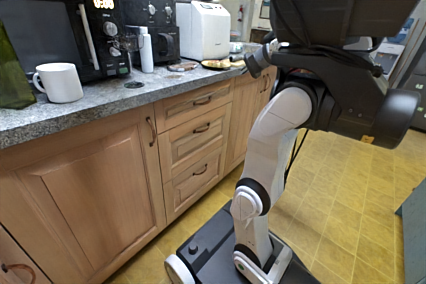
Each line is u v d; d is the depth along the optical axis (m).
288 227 1.299
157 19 0.832
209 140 1.149
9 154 0.453
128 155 0.724
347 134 0.409
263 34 6.290
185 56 1.122
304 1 0.327
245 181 0.650
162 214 1.048
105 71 0.695
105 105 0.564
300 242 1.216
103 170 0.665
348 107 0.372
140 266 1.037
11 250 0.535
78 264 0.746
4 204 0.483
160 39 0.880
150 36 0.838
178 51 0.985
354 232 1.303
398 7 0.266
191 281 0.855
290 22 0.358
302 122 0.432
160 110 0.760
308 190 1.595
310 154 2.027
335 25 0.317
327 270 1.090
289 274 0.730
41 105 0.521
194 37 1.031
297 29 0.360
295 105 0.419
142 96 0.650
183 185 1.109
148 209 0.950
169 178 0.974
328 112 0.406
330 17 0.314
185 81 0.782
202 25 0.972
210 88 0.952
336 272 1.085
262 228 0.784
